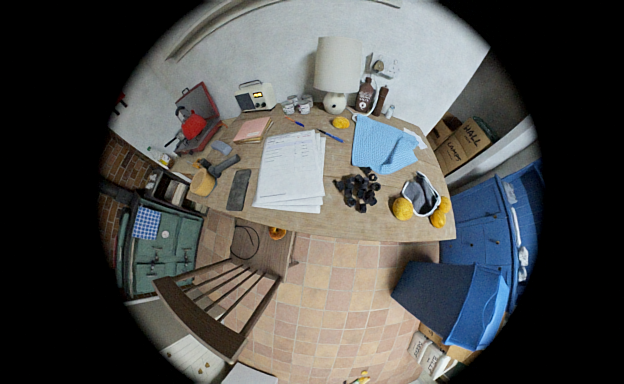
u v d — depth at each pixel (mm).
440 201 276
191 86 273
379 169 334
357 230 270
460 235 599
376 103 416
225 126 522
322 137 392
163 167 407
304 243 940
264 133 391
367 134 405
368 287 774
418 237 255
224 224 974
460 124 716
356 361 390
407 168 349
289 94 492
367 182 296
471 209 523
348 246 930
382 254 889
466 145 585
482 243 333
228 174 335
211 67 229
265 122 392
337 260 883
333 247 928
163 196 595
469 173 608
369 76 341
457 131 673
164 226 421
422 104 364
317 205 294
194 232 773
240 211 284
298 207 292
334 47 172
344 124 395
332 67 235
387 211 288
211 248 856
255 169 339
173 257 469
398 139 407
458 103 628
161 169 389
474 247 404
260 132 365
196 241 806
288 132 408
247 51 222
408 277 685
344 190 290
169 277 122
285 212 286
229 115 597
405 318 580
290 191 303
